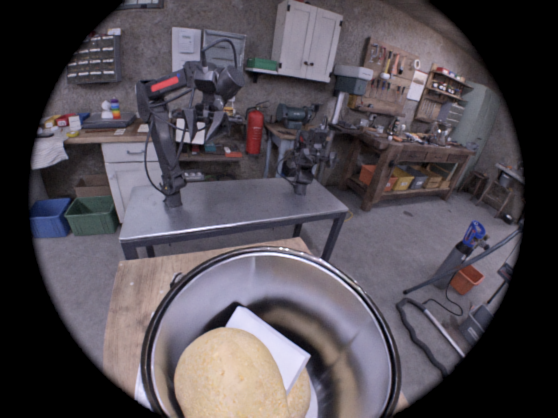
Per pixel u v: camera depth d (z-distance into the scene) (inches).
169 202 31.89
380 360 8.51
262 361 8.72
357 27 80.74
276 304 14.97
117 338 16.44
